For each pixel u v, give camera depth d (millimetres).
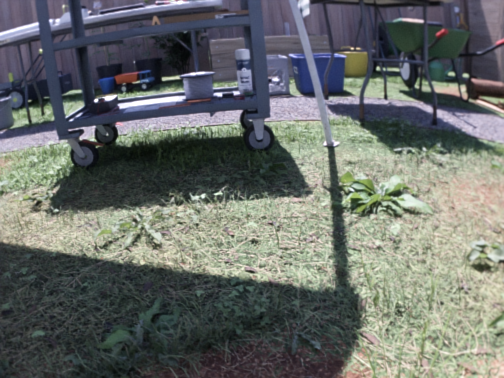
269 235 1094
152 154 1753
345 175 1284
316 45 3822
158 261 1040
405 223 1067
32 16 4454
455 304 744
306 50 1551
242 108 1622
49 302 930
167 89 3851
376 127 1902
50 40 1523
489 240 930
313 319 758
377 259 930
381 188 1219
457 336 664
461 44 2412
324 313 775
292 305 818
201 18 1737
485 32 3635
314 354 677
